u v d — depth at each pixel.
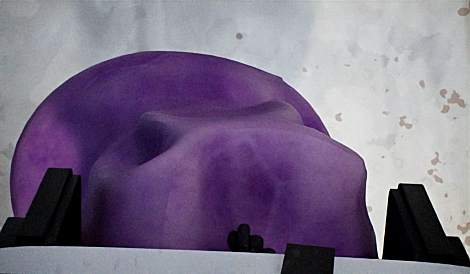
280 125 0.240
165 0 0.452
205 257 0.171
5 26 0.443
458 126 0.463
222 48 0.453
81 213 0.265
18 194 0.313
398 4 0.465
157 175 0.226
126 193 0.228
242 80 0.311
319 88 0.457
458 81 0.465
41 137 0.314
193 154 0.230
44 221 0.212
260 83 0.314
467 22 0.469
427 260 0.207
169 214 0.223
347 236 0.237
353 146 0.456
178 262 0.169
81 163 0.303
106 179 0.240
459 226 0.458
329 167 0.235
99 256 0.170
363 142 0.457
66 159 0.308
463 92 0.465
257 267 0.169
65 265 0.167
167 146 0.239
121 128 0.295
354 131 0.457
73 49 0.445
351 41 0.461
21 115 0.440
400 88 0.462
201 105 0.291
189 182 0.226
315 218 0.235
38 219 0.212
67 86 0.319
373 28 0.463
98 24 0.448
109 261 0.168
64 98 0.315
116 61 0.321
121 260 0.169
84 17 0.447
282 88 0.325
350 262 0.172
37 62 0.443
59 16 0.446
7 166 0.437
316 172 0.234
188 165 0.228
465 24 0.468
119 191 0.230
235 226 0.237
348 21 0.462
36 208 0.218
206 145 0.234
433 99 0.463
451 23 0.468
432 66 0.464
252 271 0.167
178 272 0.166
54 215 0.218
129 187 0.228
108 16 0.449
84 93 0.311
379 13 0.464
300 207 0.235
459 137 0.463
